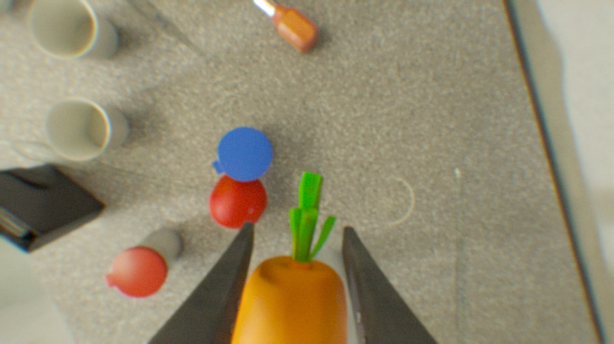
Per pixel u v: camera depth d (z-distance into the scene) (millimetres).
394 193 428
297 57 399
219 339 75
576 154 453
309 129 411
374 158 421
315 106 408
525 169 434
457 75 413
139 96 394
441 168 427
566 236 450
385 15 399
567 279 459
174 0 383
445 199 433
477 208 437
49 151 396
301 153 414
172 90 395
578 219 495
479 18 406
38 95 387
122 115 390
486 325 461
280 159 414
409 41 404
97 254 415
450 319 456
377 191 426
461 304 454
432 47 407
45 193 341
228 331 86
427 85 413
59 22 353
